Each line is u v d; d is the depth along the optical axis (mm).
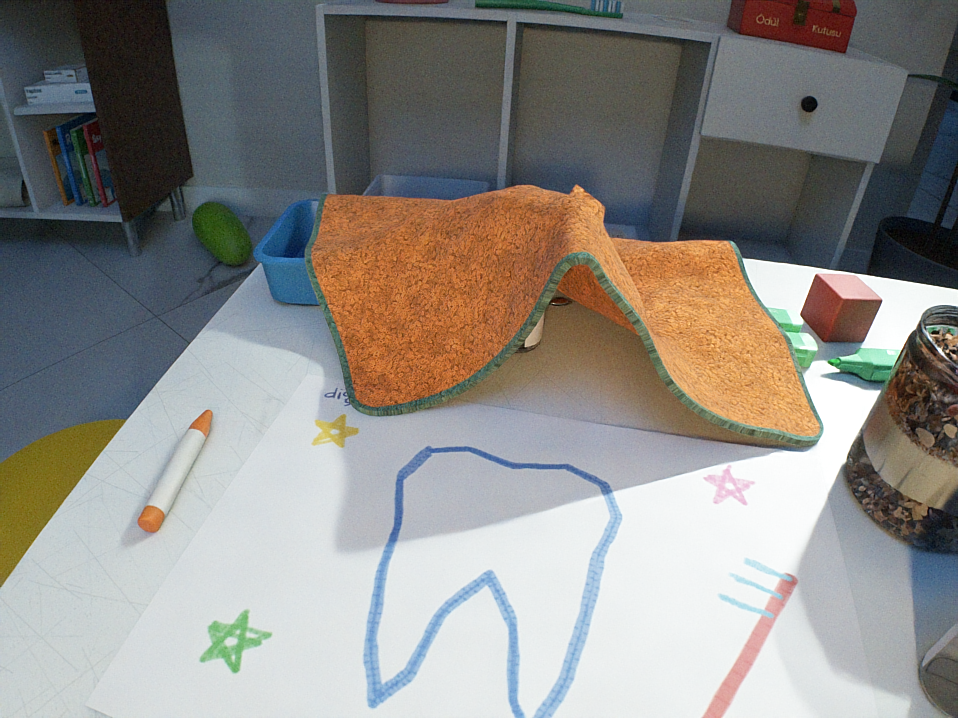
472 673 218
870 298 396
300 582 245
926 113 1350
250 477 290
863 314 402
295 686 209
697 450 319
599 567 259
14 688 194
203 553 252
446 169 1601
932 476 246
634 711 208
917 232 1345
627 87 1417
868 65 1038
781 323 406
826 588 250
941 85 1300
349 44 1312
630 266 445
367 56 1443
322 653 221
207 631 223
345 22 1262
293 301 414
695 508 287
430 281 361
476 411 339
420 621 235
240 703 202
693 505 289
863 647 227
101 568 242
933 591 248
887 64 1053
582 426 332
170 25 1453
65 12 1380
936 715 201
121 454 297
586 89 1433
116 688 199
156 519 256
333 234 430
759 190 1523
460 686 214
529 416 337
